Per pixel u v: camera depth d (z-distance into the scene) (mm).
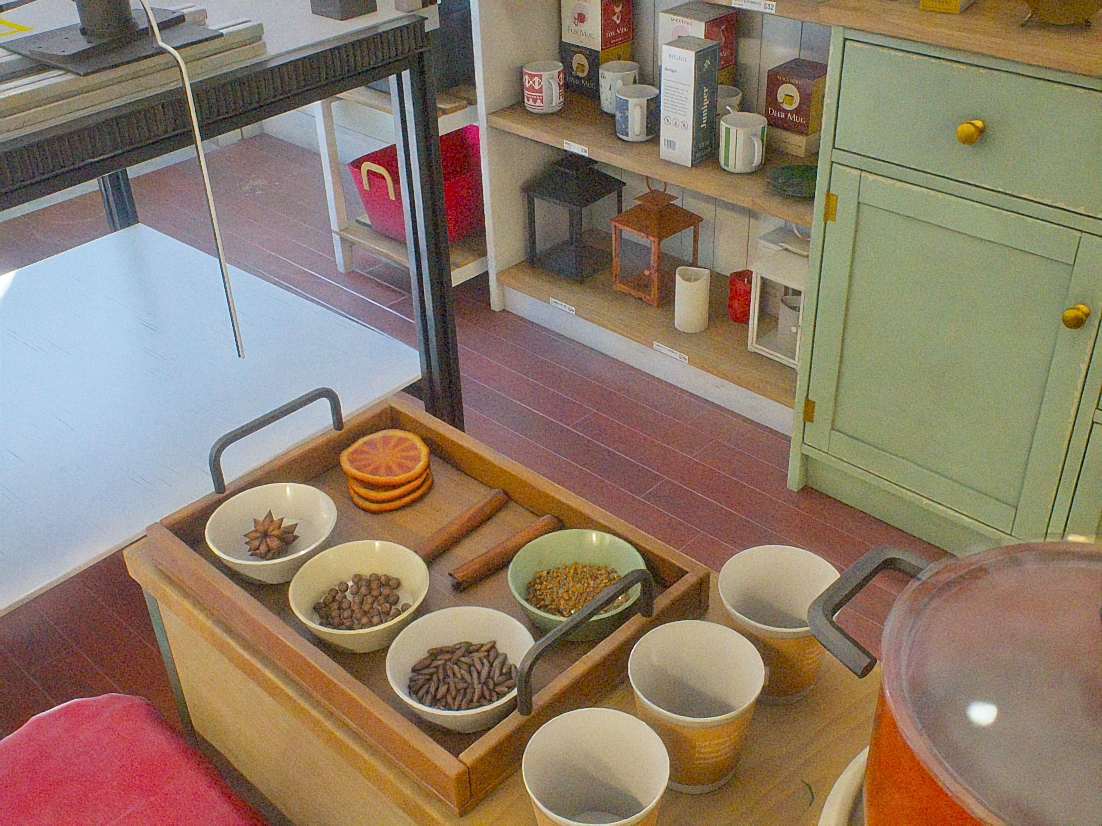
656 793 515
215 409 2009
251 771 739
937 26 1579
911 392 1888
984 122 1606
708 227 2632
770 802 558
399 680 601
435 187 1885
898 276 1813
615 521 688
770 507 2119
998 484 1846
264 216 3247
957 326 1778
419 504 746
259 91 1527
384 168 2654
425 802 565
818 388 2010
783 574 621
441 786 553
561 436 2325
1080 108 1509
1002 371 1757
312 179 3454
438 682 610
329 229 3163
